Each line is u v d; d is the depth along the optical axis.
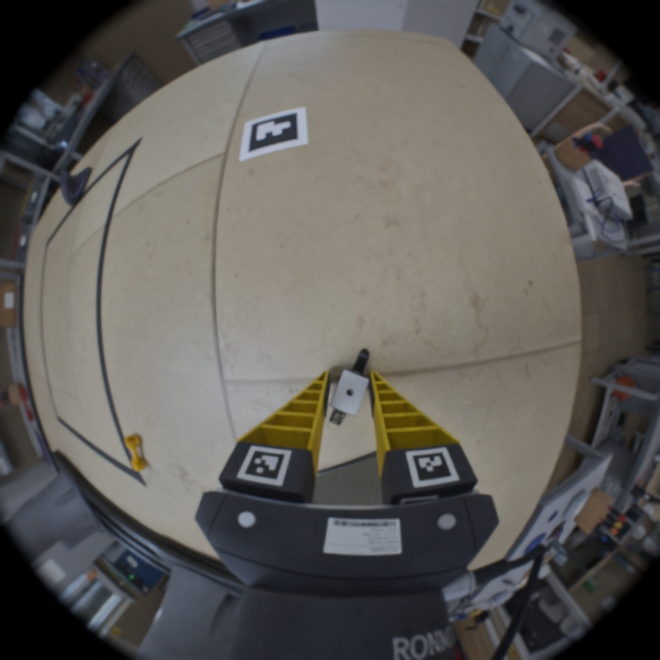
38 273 0.209
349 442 0.171
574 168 0.362
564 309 0.153
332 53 0.143
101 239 0.177
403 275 0.162
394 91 0.148
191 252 0.169
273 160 0.161
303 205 0.162
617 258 0.895
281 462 0.075
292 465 0.074
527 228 0.152
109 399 0.189
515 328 0.159
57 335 0.201
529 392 0.161
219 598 0.124
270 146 0.160
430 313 0.162
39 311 0.213
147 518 0.209
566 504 0.323
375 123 0.153
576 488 0.317
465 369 0.163
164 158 0.165
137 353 0.179
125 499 0.212
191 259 0.170
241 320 0.170
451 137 0.150
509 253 0.155
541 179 0.144
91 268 0.181
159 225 0.170
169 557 0.162
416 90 0.145
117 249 0.175
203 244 0.168
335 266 0.164
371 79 0.147
